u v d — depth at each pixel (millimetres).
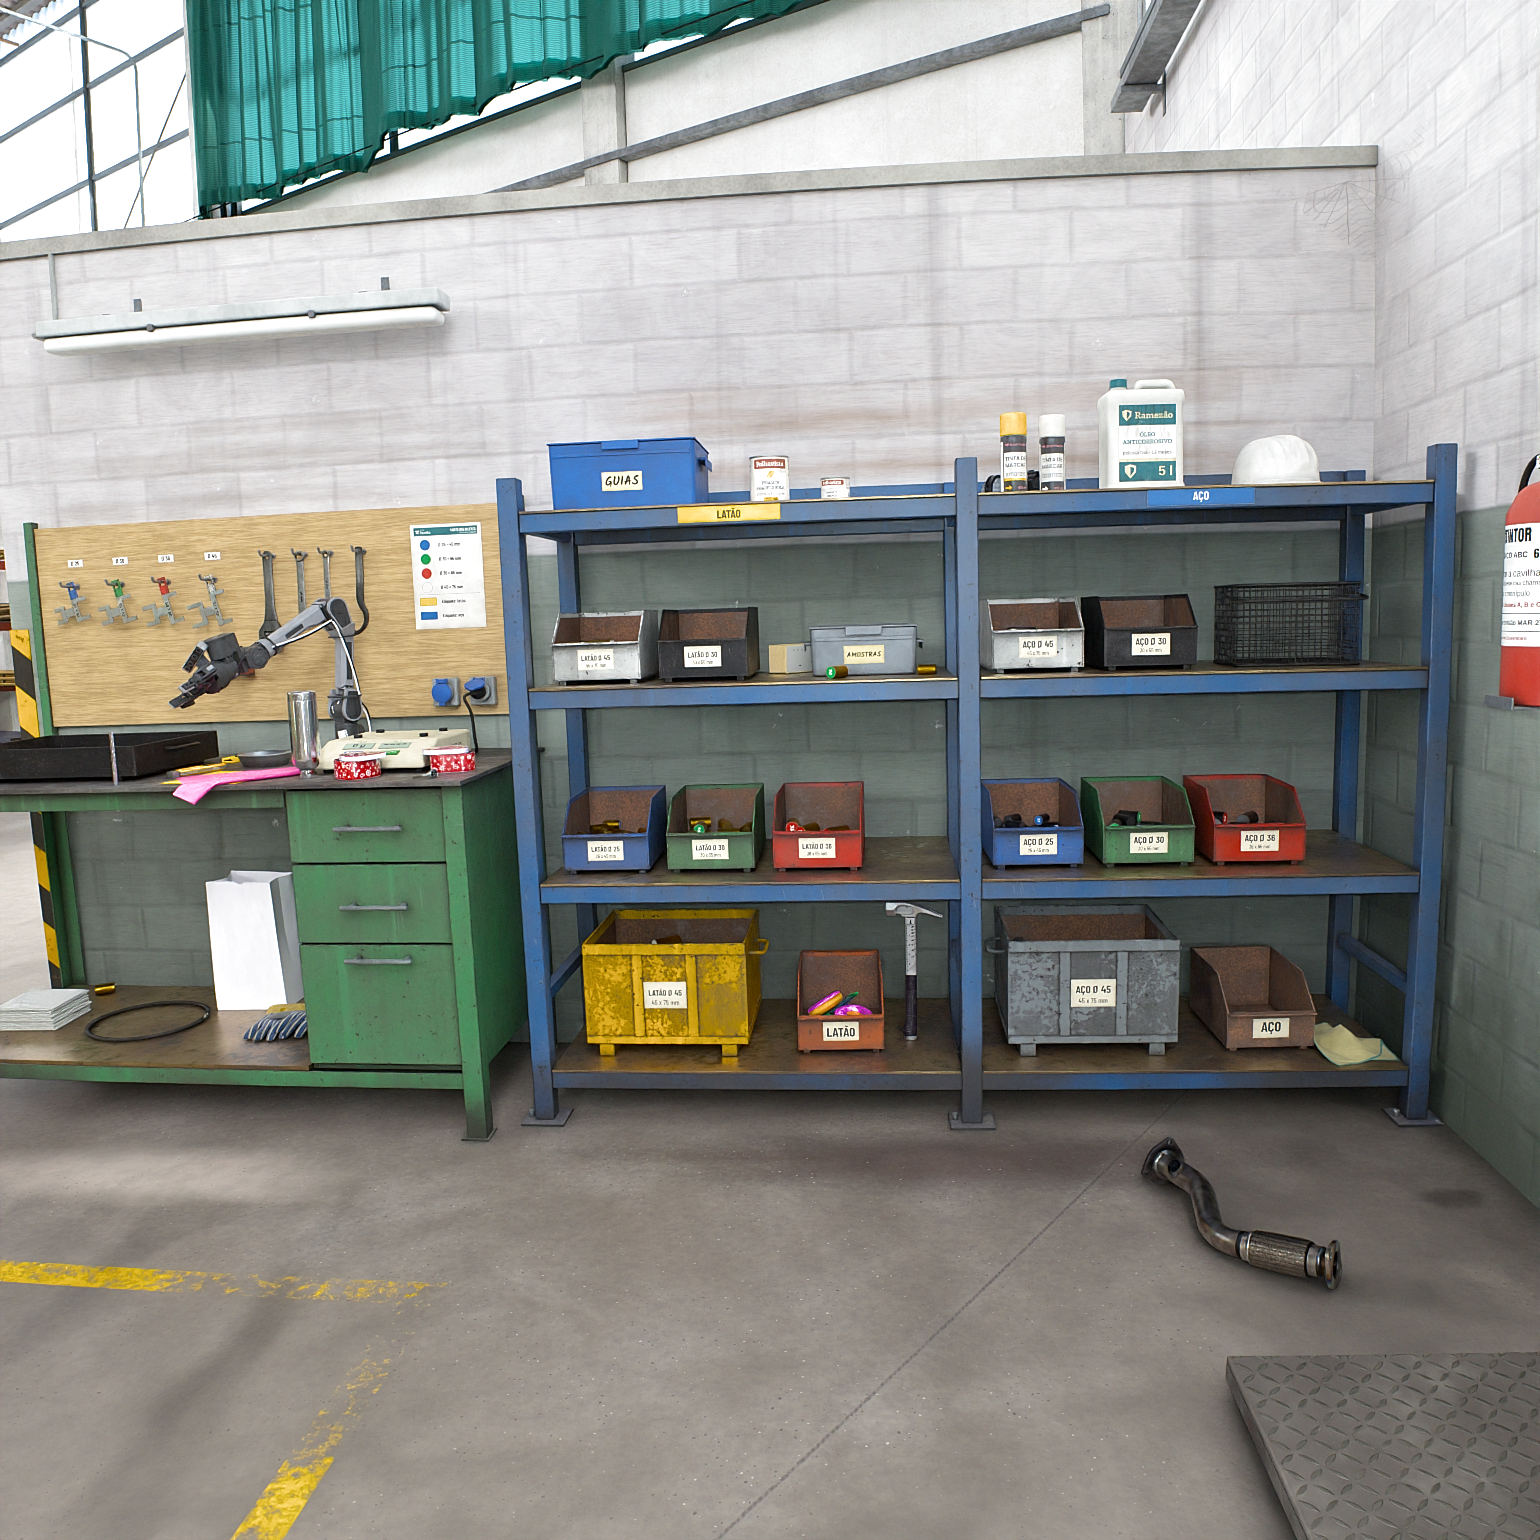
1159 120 5219
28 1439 1771
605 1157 2745
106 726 3509
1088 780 3123
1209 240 3049
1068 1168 2612
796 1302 2131
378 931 2812
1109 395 2781
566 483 2863
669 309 3196
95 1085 3244
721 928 3304
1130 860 2833
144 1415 1834
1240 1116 2839
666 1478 1686
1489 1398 1665
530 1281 2224
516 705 2808
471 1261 2299
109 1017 3278
